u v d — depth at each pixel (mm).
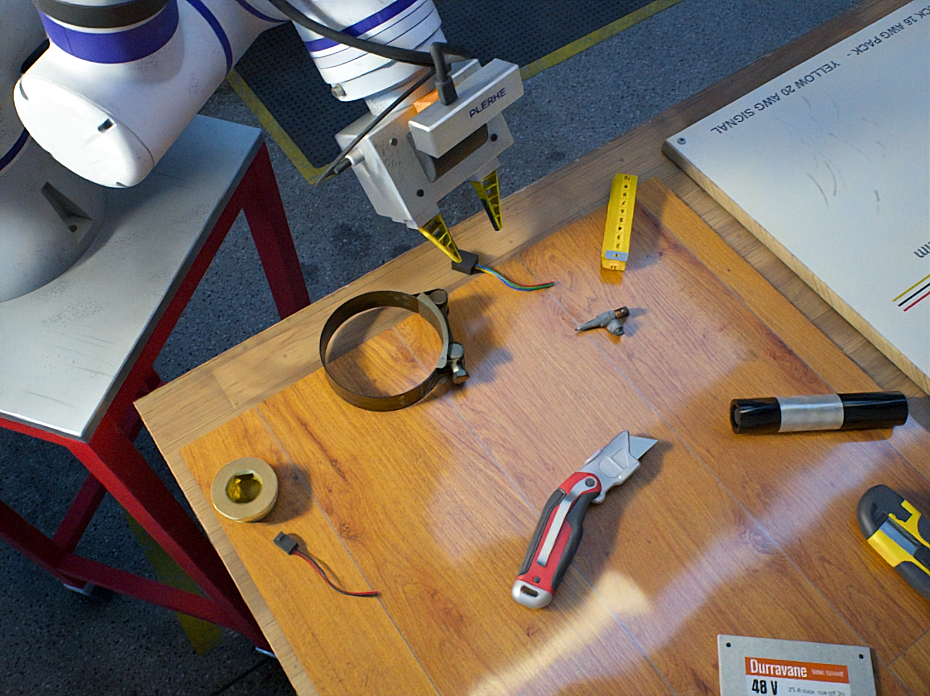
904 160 831
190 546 962
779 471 685
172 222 808
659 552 652
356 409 713
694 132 850
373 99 671
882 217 796
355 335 751
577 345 744
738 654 612
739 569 646
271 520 665
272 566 647
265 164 897
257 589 640
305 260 1906
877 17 959
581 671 609
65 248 768
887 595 636
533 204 825
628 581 641
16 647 1491
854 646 614
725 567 646
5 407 711
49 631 1504
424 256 794
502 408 713
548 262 788
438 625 625
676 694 601
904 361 723
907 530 642
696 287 774
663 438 699
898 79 887
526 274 781
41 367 730
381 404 700
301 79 2175
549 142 2082
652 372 730
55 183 750
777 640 616
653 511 668
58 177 754
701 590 638
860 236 785
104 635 1501
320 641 620
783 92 877
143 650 1488
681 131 850
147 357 770
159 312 767
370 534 659
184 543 944
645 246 797
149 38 570
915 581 625
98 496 1424
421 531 660
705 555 651
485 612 630
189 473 687
